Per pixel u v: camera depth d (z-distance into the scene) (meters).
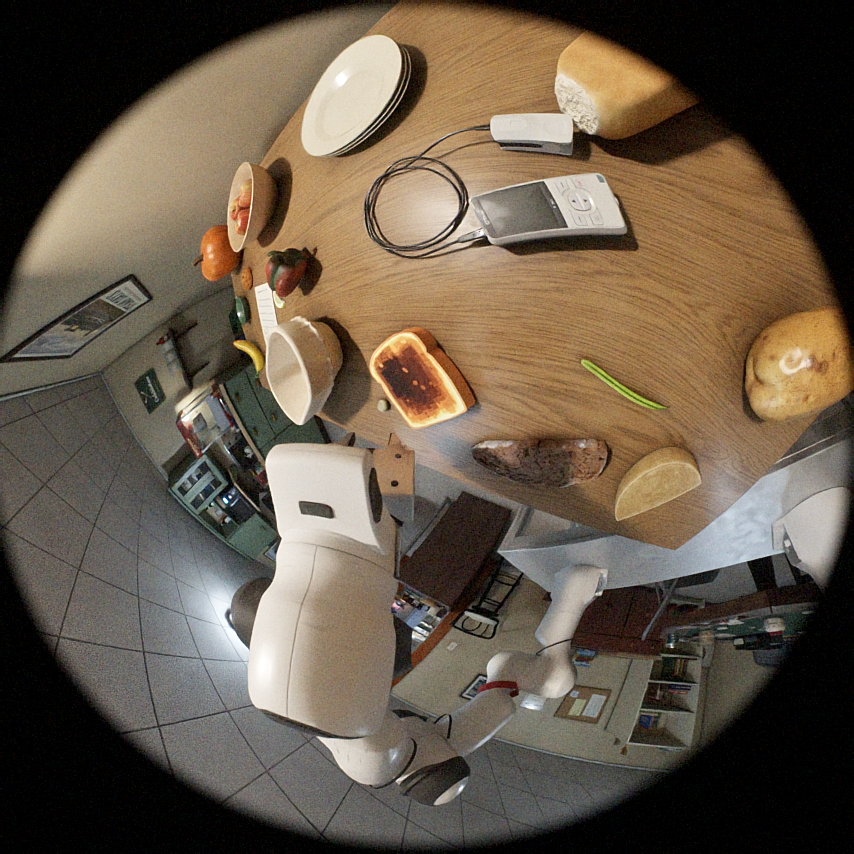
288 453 0.113
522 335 0.193
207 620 0.464
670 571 0.195
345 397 0.443
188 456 1.490
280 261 0.231
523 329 0.189
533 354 0.198
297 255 0.247
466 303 0.205
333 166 0.123
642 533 0.194
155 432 1.073
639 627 0.622
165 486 1.127
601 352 0.150
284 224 0.236
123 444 0.577
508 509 1.585
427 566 1.317
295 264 0.239
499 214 0.105
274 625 0.056
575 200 0.061
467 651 1.377
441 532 1.519
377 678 0.051
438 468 0.401
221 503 1.773
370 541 0.120
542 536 0.495
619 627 0.763
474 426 0.298
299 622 0.062
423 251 0.188
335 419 0.529
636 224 0.051
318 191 0.165
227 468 2.036
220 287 1.225
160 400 1.085
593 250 0.097
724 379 0.051
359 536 0.119
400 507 0.191
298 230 0.235
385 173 0.116
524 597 1.809
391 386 0.313
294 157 0.109
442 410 0.285
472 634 1.516
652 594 0.825
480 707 0.138
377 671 0.055
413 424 0.333
